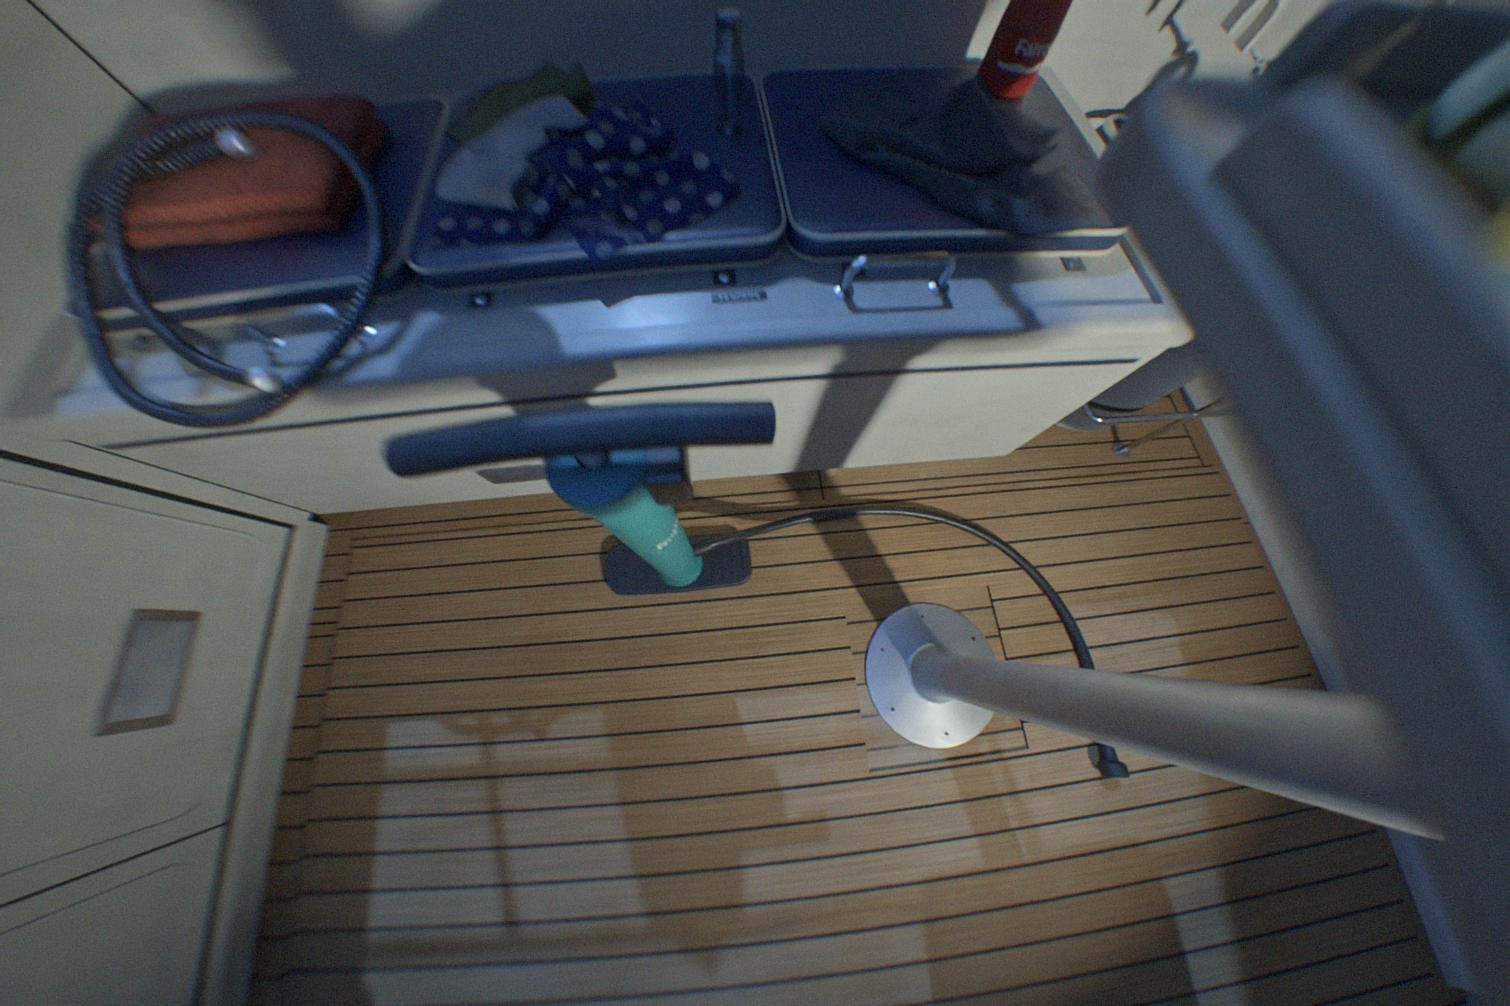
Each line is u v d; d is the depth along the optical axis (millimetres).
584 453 250
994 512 797
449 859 612
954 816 632
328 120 392
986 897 596
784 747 668
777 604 742
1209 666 700
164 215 366
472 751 663
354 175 371
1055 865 608
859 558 769
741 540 757
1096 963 565
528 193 394
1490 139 77
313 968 562
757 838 625
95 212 349
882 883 604
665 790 647
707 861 615
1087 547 774
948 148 416
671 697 693
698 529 787
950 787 646
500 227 392
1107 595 744
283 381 359
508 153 397
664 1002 556
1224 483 817
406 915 587
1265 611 731
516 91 454
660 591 731
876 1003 554
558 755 663
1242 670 697
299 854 614
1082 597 743
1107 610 735
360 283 365
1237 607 734
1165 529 785
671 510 428
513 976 564
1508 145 75
